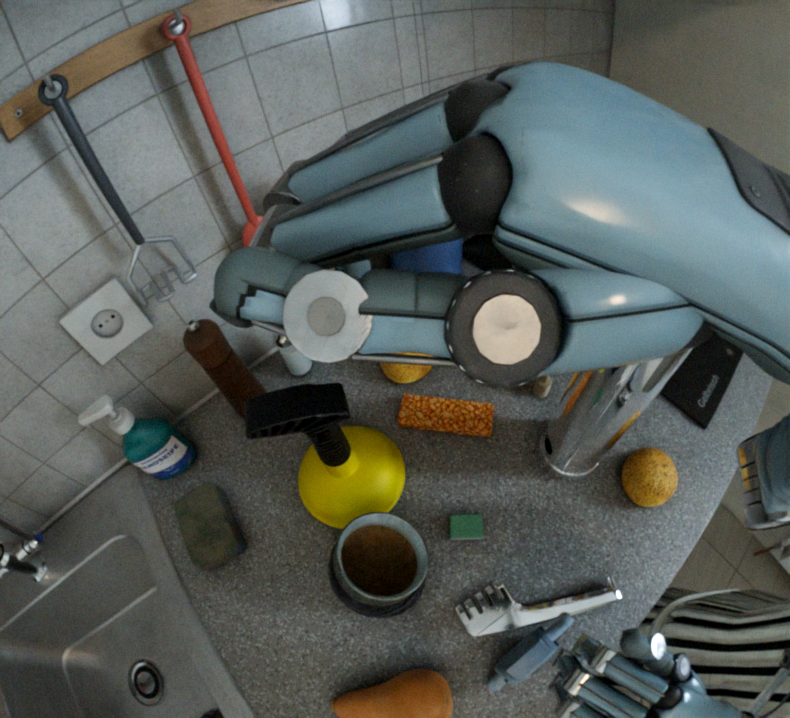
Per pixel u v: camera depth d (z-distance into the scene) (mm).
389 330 75
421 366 508
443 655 331
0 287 269
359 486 410
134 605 539
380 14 338
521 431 461
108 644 495
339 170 92
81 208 291
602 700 177
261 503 454
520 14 430
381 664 334
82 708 414
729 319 58
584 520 386
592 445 339
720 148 56
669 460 374
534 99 59
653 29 484
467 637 338
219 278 76
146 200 335
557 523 390
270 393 318
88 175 277
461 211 64
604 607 328
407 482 446
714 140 58
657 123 57
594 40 552
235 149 363
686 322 61
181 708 433
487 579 370
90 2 165
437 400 486
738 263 50
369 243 79
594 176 52
